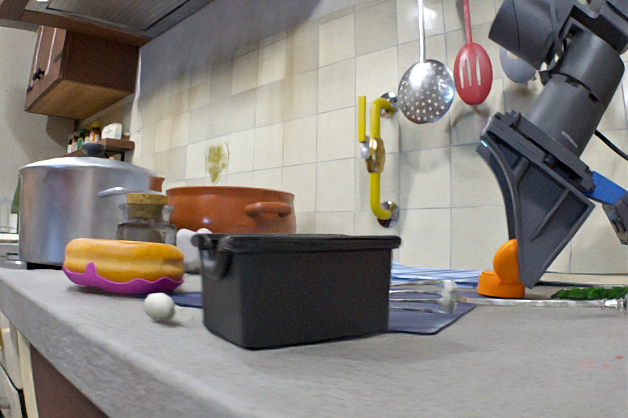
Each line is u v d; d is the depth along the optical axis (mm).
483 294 389
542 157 313
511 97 690
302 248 197
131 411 173
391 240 222
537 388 131
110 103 1788
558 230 325
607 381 124
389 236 223
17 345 470
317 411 122
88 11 1342
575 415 102
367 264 220
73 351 224
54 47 1562
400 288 449
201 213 764
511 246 342
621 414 92
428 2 804
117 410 183
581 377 135
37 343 284
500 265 348
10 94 1826
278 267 196
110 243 334
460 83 679
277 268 195
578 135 332
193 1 1322
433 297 375
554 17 328
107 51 1578
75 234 584
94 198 596
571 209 321
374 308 222
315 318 205
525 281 336
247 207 763
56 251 578
